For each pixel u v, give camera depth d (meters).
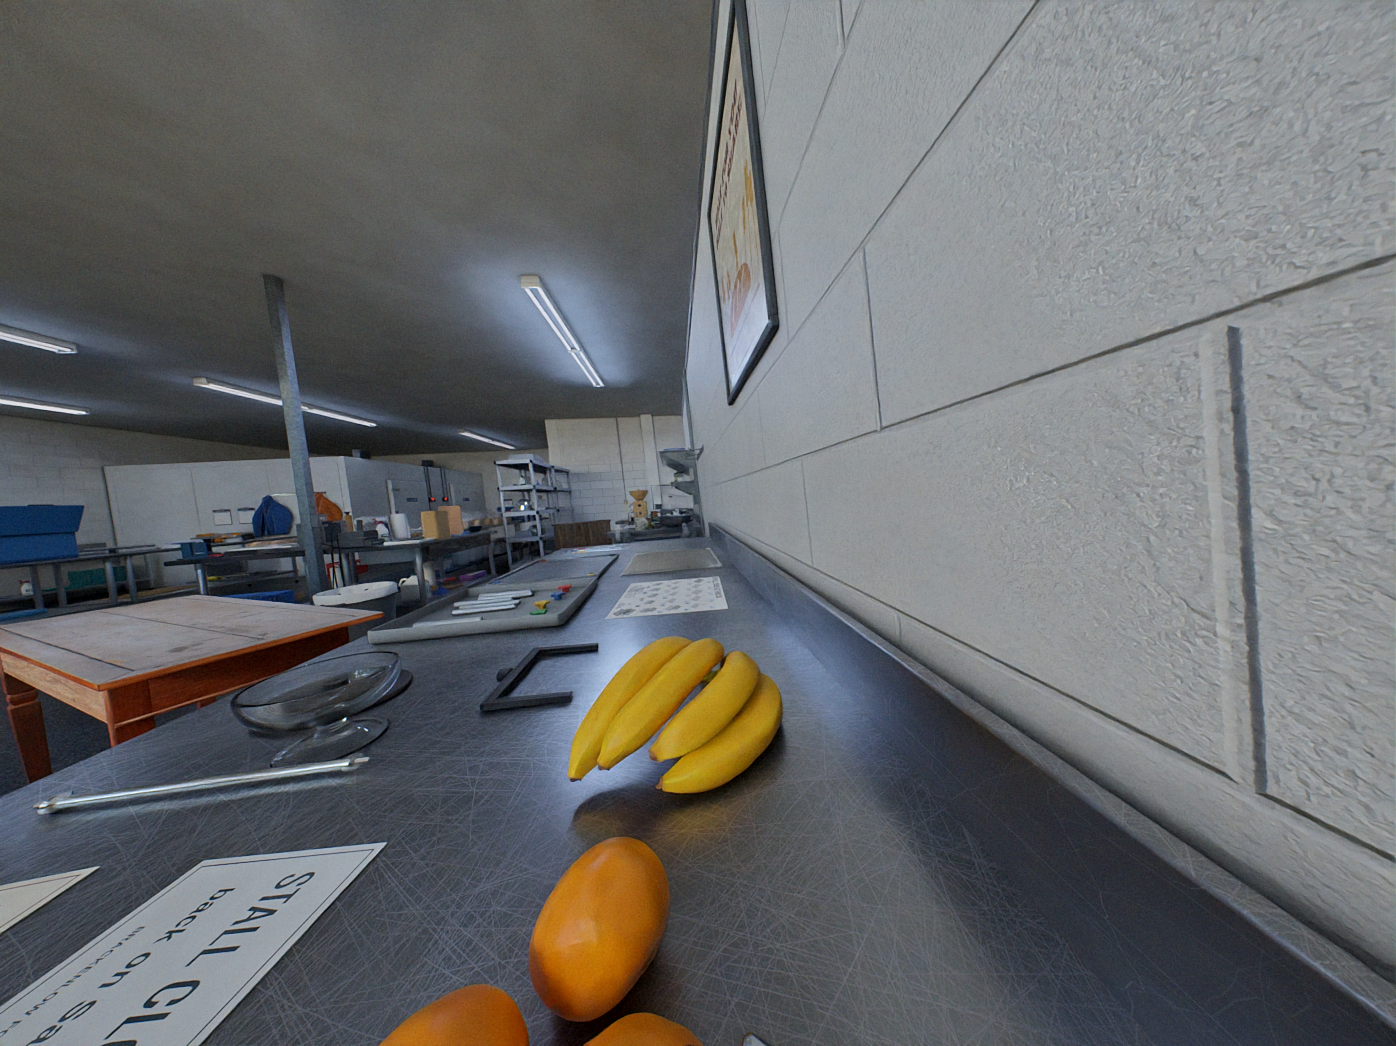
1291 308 0.107
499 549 5.559
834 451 0.415
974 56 0.195
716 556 1.295
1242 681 0.125
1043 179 0.169
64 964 0.182
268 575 5.156
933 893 0.191
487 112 1.565
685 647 0.356
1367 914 0.106
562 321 3.279
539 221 2.180
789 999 0.155
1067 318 0.165
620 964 0.145
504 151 1.740
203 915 0.201
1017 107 0.176
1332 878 0.111
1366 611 0.101
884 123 0.270
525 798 0.270
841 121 0.326
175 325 3.048
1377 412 0.096
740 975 0.163
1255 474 0.117
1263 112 0.108
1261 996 0.108
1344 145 0.096
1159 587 0.144
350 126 1.586
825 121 0.352
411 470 7.759
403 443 8.657
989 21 0.185
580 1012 0.141
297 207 1.978
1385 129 0.091
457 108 1.542
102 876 0.229
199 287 2.586
